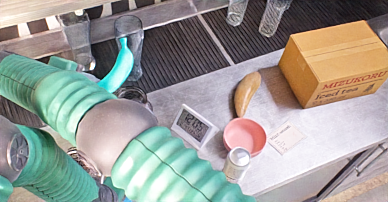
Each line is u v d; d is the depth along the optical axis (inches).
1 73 23.97
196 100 49.71
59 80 19.65
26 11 34.44
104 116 17.44
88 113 18.04
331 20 58.82
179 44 54.41
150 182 16.40
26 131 19.16
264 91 51.25
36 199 41.64
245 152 39.99
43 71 21.47
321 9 59.93
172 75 51.31
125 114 17.57
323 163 46.28
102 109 17.80
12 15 34.10
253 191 43.76
